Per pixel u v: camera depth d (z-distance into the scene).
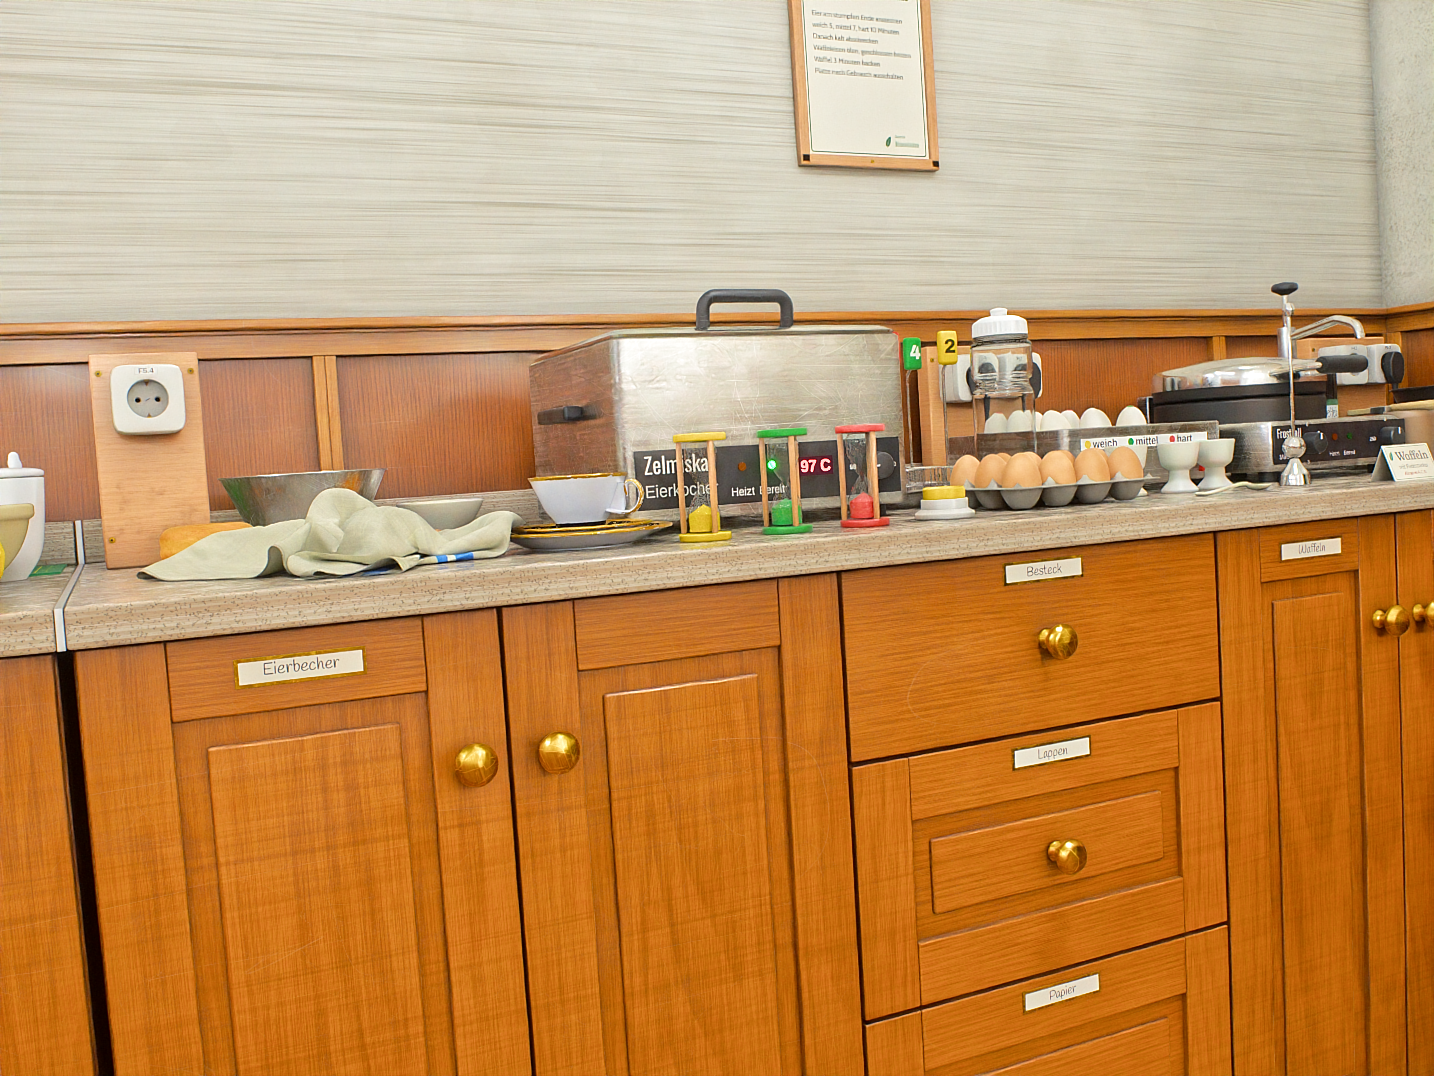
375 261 1.666
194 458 1.369
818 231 1.931
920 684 1.210
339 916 1.000
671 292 1.836
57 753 0.913
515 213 1.741
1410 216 2.364
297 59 1.620
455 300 1.710
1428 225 2.333
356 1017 1.007
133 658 0.932
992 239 2.060
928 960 1.222
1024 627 1.258
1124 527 1.280
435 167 1.695
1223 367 1.794
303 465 1.630
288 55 1.615
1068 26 2.113
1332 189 2.372
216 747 0.961
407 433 1.683
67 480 1.519
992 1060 1.265
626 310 1.809
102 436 1.331
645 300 1.820
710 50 1.852
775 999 1.159
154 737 0.939
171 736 0.944
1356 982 1.476
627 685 1.098
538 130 1.751
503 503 1.703
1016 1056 1.277
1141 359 2.184
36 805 0.908
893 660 1.197
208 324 1.548
